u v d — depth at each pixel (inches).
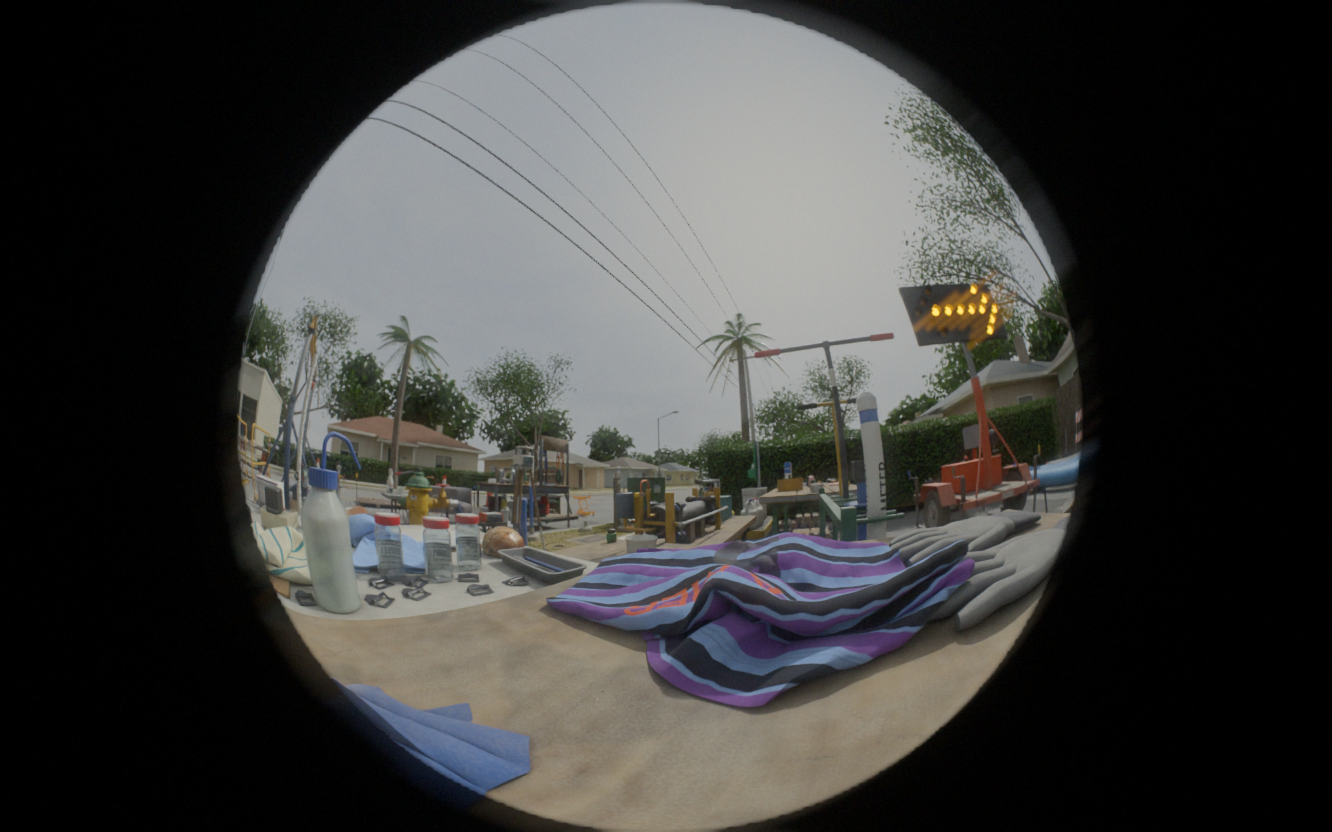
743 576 6.69
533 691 3.75
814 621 4.72
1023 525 5.05
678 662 4.80
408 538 17.41
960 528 7.89
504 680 3.88
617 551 47.84
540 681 4.15
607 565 12.44
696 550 12.53
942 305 86.04
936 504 84.79
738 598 5.64
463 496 177.58
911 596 4.53
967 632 2.63
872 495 21.11
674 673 4.56
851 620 4.98
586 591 9.78
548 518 199.05
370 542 14.13
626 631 7.00
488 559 19.79
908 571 4.83
